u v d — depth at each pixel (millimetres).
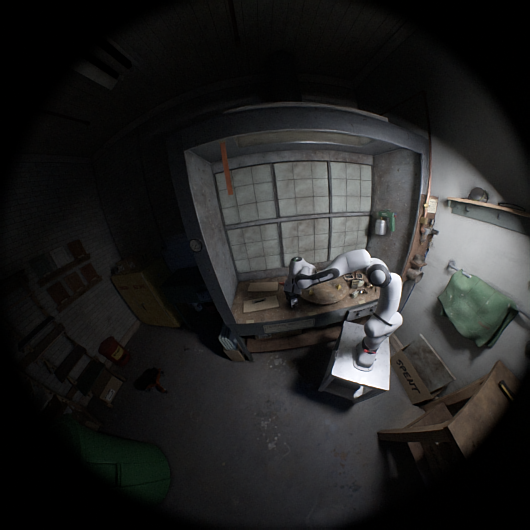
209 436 547
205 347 1470
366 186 1033
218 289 765
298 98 695
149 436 387
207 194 852
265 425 669
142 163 1060
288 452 444
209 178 887
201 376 1103
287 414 745
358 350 666
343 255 613
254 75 682
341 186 1044
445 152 330
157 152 1038
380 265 463
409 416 385
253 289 1273
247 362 1279
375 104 650
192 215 563
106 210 1231
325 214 1156
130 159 993
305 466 325
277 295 1168
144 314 1579
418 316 784
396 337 1029
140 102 537
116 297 1416
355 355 675
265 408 813
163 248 1568
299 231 1236
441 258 575
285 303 1064
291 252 1332
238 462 372
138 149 959
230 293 1129
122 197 1204
